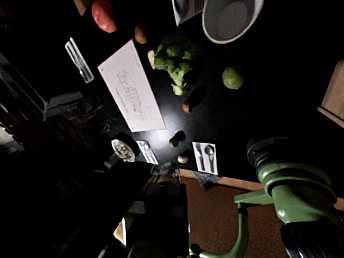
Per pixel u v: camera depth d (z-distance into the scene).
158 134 0.643
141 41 0.376
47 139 5.115
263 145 0.363
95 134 2.886
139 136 0.742
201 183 1.079
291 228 0.215
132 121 0.691
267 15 0.256
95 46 0.528
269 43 0.276
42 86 0.879
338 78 0.240
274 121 0.354
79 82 0.742
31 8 1.617
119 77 0.557
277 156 0.299
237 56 0.316
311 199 0.219
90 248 3.039
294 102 0.310
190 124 0.506
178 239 0.143
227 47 0.316
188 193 1.052
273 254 0.605
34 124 4.803
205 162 0.579
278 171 0.280
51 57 0.970
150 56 0.426
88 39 0.526
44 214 7.156
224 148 0.488
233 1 0.264
